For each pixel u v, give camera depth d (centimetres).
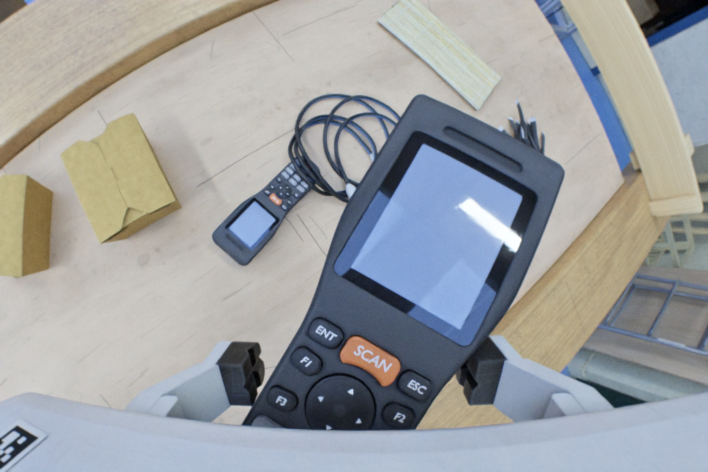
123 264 35.5
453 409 44.6
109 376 35.8
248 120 37.8
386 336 7.9
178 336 37.7
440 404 43.9
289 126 39.1
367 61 40.8
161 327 37.1
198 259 37.7
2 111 27.3
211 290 38.3
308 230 40.6
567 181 51.5
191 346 38.2
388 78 41.7
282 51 38.0
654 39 95.8
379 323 8.0
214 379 8.4
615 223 52.2
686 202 47.1
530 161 8.1
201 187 37.1
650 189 54.8
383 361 7.6
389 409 7.4
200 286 38.0
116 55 30.4
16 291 32.0
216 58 36.0
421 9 41.1
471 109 45.3
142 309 36.4
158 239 36.4
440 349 7.7
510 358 7.5
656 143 48.0
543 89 49.1
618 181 56.2
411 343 7.8
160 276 36.7
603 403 5.1
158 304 36.9
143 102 34.4
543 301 47.6
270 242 39.6
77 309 34.3
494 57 46.0
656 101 43.1
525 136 42.4
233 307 39.1
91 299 34.7
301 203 40.2
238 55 36.7
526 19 47.7
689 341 87.2
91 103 32.7
